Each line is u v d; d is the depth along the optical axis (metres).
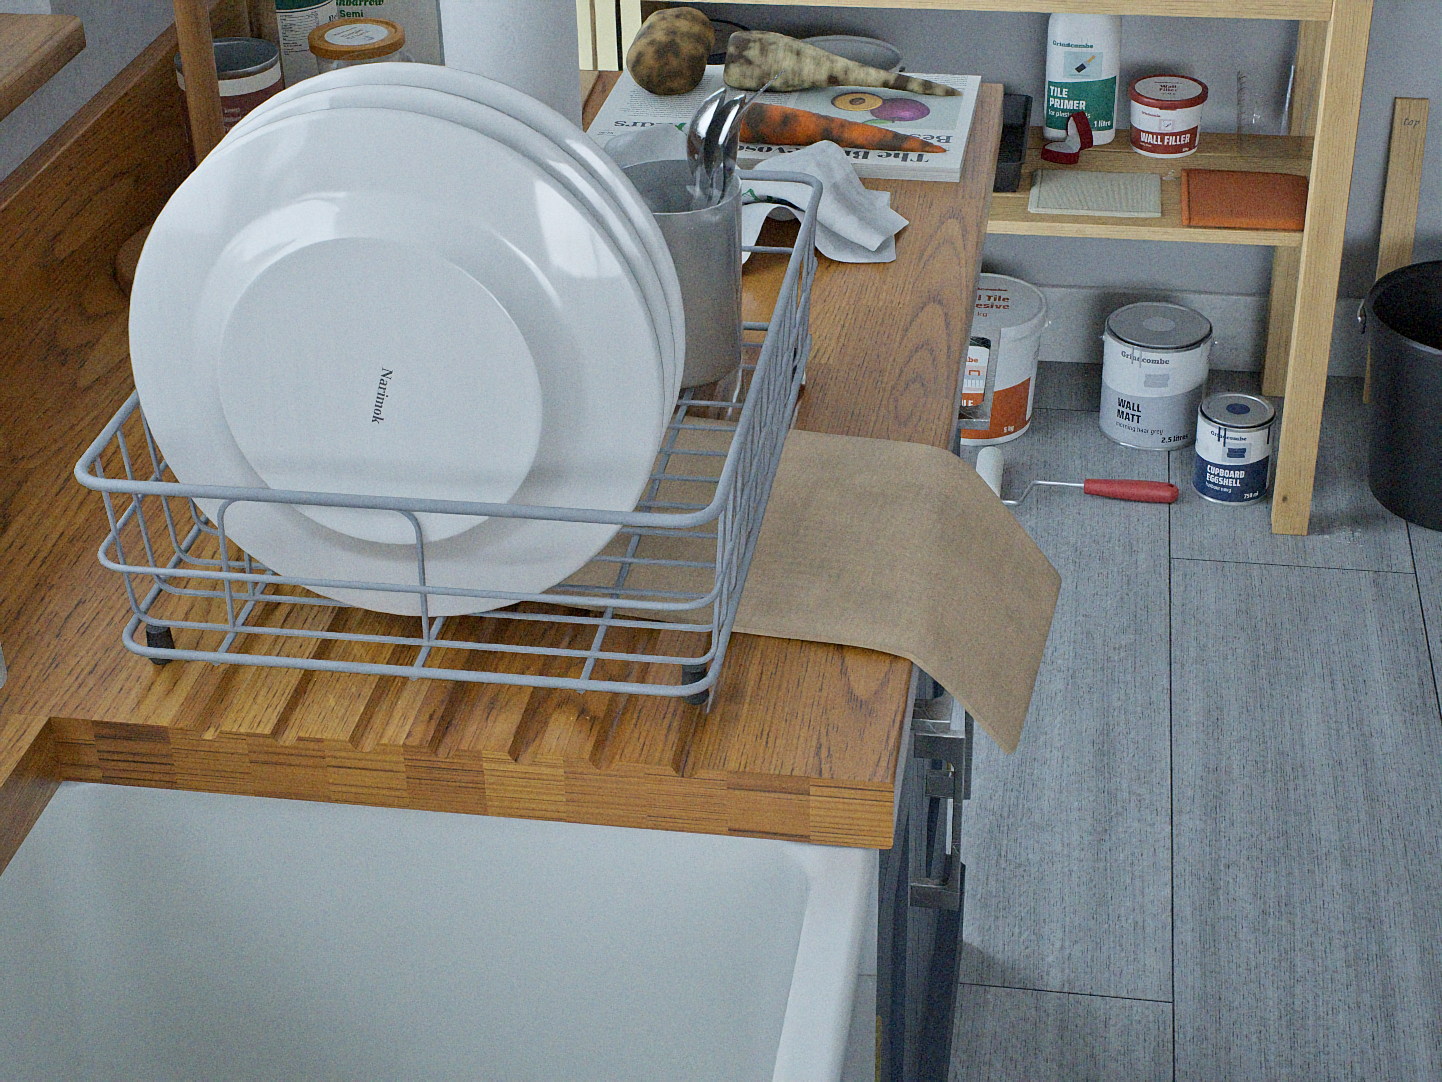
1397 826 2.515
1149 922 2.391
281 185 1.100
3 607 1.259
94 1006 1.256
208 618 1.245
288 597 1.217
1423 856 2.471
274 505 1.176
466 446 1.129
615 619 1.193
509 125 1.105
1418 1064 2.210
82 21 1.617
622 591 1.217
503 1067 1.257
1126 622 2.867
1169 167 3.063
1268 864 2.466
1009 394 3.216
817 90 1.867
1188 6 2.713
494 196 1.087
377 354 1.114
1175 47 3.211
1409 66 3.173
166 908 1.238
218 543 1.311
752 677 1.186
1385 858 2.470
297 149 1.093
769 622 1.221
